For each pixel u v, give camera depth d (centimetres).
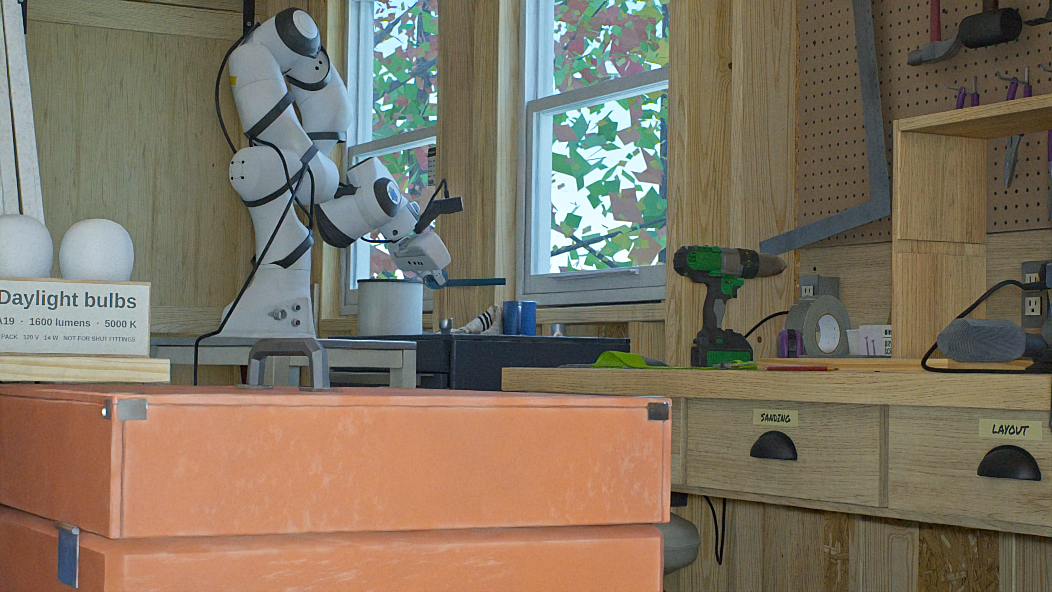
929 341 294.5
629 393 293.6
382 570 102.2
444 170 512.6
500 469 105.8
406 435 103.1
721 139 409.6
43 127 602.4
